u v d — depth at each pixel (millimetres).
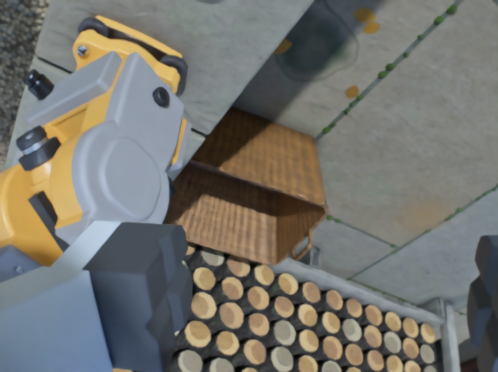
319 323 1785
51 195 384
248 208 1558
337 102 1317
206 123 650
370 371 1789
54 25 548
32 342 59
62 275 63
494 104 1256
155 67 530
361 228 1751
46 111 471
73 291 63
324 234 1802
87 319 66
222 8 515
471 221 1656
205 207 1502
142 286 64
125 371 1318
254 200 1582
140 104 441
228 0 507
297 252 1914
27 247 422
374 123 1362
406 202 1613
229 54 561
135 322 67
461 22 1084
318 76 1257
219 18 525
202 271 1631
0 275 414
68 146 388
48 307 60
